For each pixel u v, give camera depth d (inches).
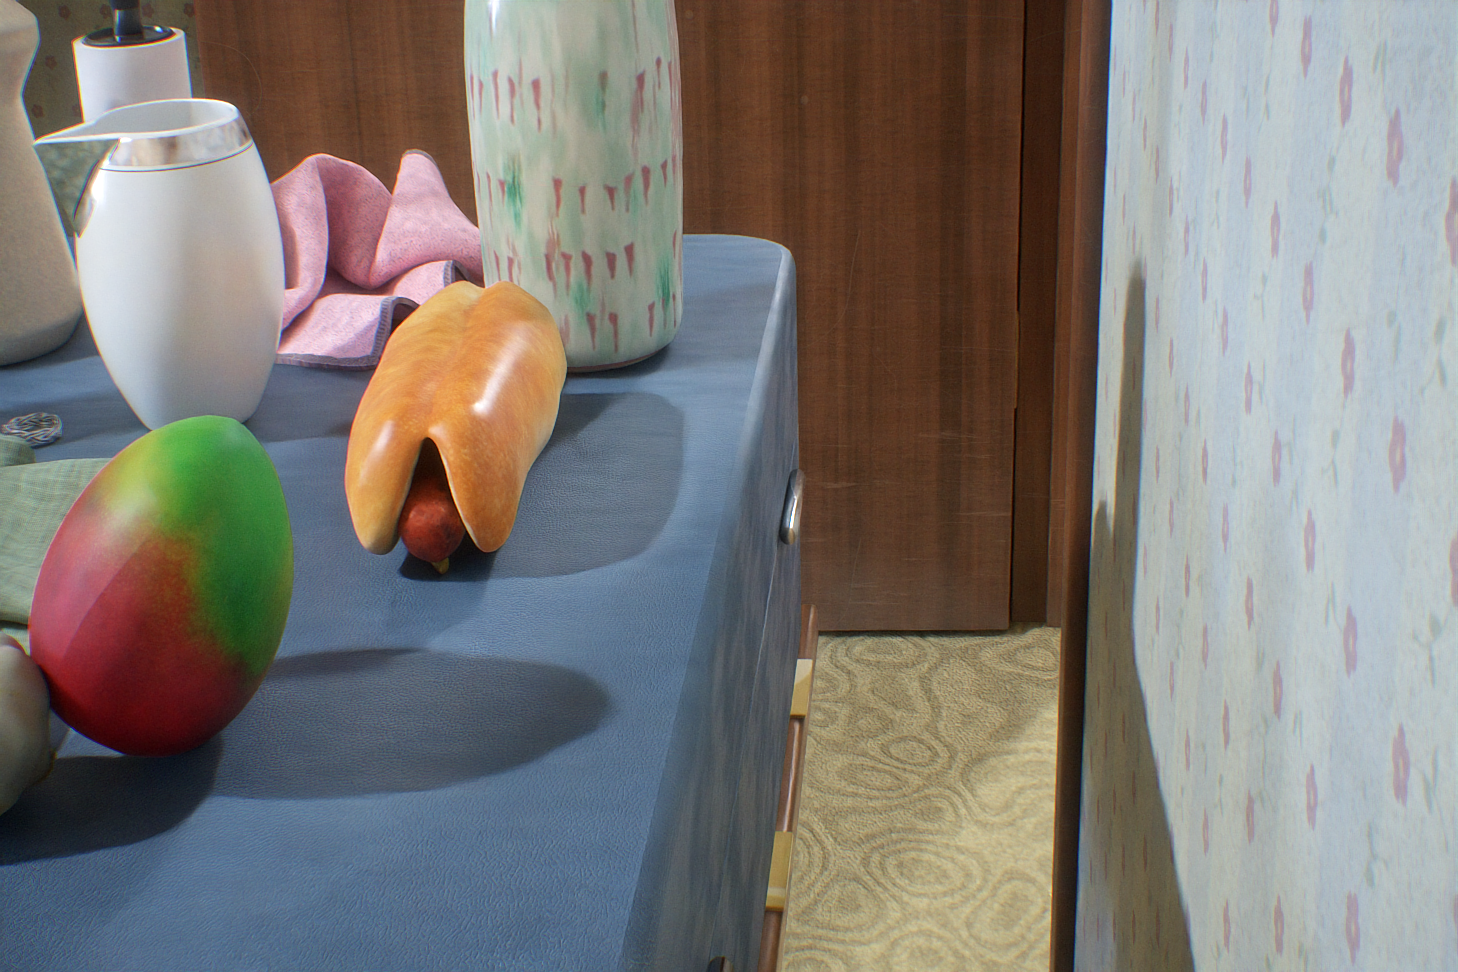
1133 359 34.78
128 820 19.21
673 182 29.74
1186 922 27.21
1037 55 74.77
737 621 25.02
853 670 79.61
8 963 17.20
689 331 31.78
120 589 18.36
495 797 19.35
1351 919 16.75
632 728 20.46
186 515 18.43
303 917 17.65
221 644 18.89
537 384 25.15
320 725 20.75
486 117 28.92
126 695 18.82
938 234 75.68
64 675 18.88
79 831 19.06
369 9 73.95
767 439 29.53
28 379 30.83
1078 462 42.72
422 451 24.68
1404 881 14.92
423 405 23.58
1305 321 19.01
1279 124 20.50
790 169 75.14
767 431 29.51
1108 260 39.74
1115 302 38.19
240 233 27.15
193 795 19.58
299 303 31.81
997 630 82.28
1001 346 77.07
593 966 16.86
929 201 75.26
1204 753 25.60
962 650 80.81
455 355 25.08
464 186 76.08
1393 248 15.44
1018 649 80.72
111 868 18.47
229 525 18.69
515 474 23.65
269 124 75.67
